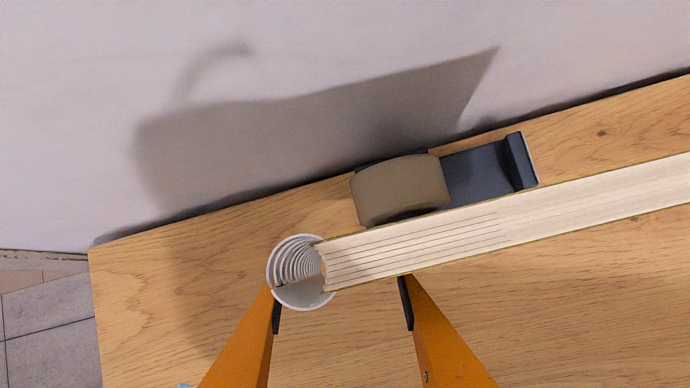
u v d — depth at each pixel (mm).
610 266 490
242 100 353
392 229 154
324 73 343
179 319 574
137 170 439
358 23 290
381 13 286
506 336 498
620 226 494
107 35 245
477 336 504
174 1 233
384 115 455
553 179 516
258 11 256
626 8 358
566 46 400
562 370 482
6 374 1488
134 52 265
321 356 533
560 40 385
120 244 607
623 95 516
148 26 246
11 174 382
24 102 286
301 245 198
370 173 443
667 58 492
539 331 493
